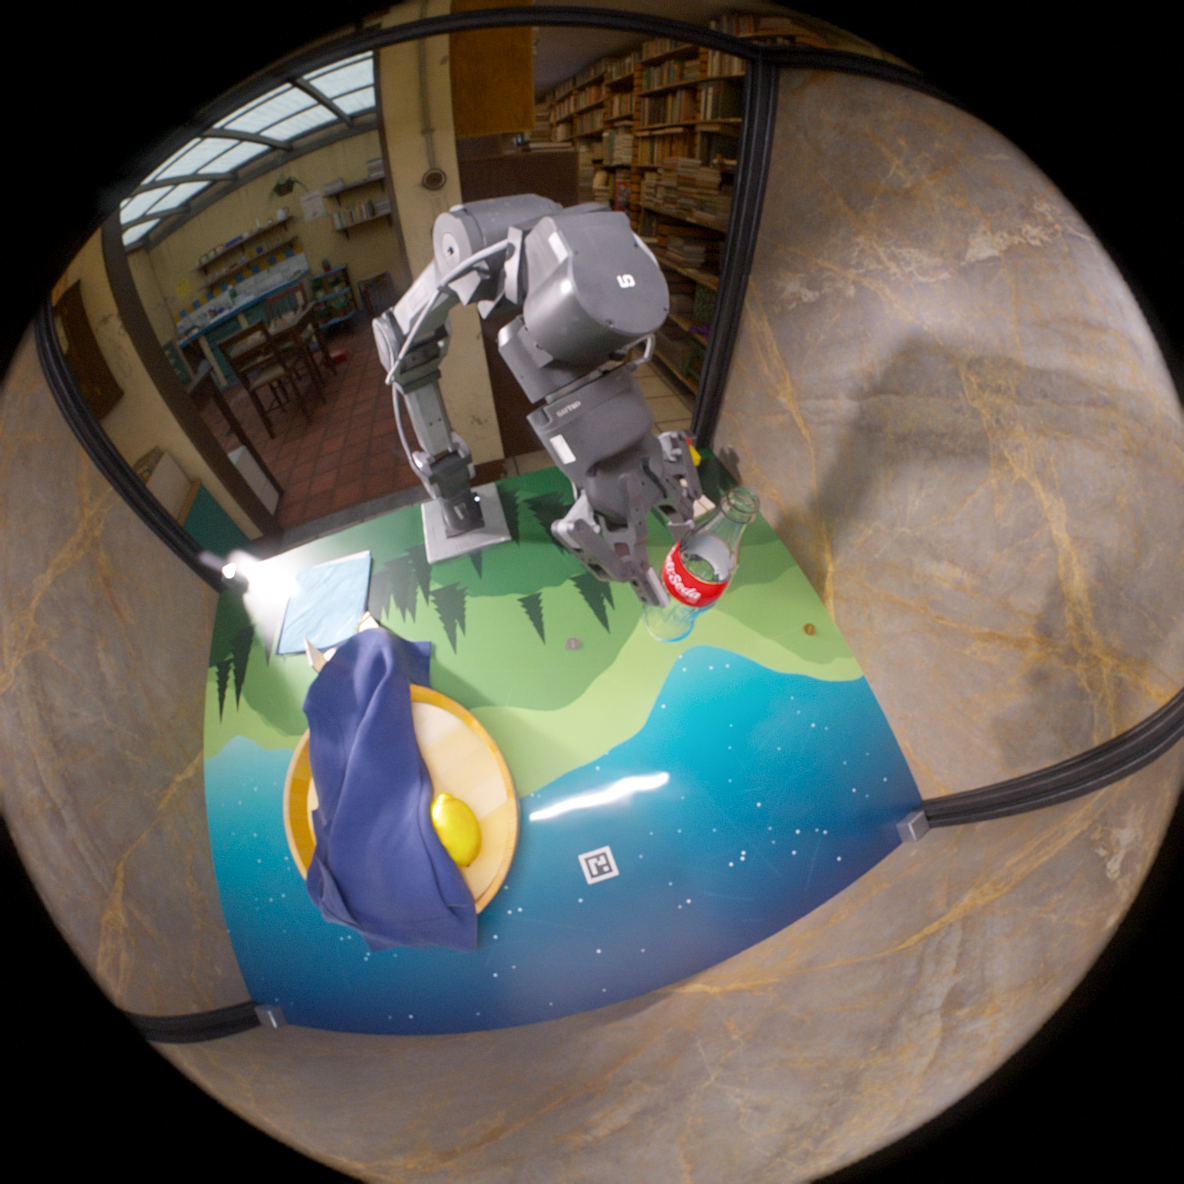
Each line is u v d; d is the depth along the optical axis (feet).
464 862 1.315
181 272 5.789
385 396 8.047
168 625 1.601
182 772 1.373
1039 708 0.845
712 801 1.645
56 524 0.679
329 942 1.200
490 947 1.290
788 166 0.996
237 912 1.164
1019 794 0.837
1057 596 0.744
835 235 1.067
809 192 1.017
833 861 1.438
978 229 0.459
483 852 1.466
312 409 8.108
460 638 2.075
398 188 2.273
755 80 0.598
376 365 9.088
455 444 1.978
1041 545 0.784
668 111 4.006
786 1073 0.405
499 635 2.085
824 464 1.830
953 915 0.640
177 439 3.264
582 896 1.433
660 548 2.376
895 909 0.922
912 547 1.429
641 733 1.823
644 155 5.502
